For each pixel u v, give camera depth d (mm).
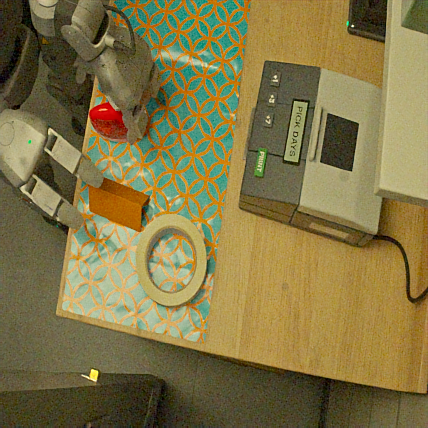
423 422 932
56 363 1885
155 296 974
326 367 996
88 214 1033
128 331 1006
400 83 517
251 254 1023
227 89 1060
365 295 1012
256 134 950
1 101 912
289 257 1022
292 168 918
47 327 1902
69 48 1363
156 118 1056
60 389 606
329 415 1723
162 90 1061
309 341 1002
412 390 957
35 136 890
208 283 1016
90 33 819
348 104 921
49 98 2008
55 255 1934
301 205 905
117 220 1025
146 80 905
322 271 1019
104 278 1018
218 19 1081
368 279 1016
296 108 933
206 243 1025
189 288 976
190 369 1882
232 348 1002
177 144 1049
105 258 1022
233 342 1003
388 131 510
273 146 936
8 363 1885
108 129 1004
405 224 1029
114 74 859
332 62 1070
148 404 1574
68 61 1383
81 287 1016
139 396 1329
